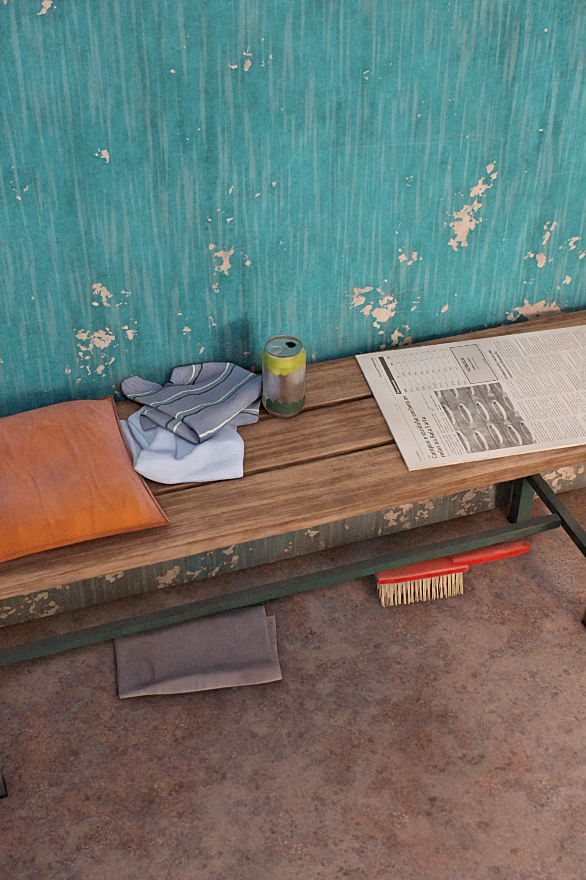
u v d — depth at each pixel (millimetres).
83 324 1797
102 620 2112
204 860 1749
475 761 1885
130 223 1725
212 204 1751
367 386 1906
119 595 2149
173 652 2043
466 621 2113
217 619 2101
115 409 1820
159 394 1869
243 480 1728
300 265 1863
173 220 1745
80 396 1871
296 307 1907
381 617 2120
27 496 1624
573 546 2261
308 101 1705
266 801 1827
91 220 1702
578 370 1935
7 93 1558
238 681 1984
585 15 1771
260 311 1889
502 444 1787
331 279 1898
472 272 1983
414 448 1779
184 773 1865
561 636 2087
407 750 1900
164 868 1739
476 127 1822
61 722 1940
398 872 1735
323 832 1786
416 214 1879
